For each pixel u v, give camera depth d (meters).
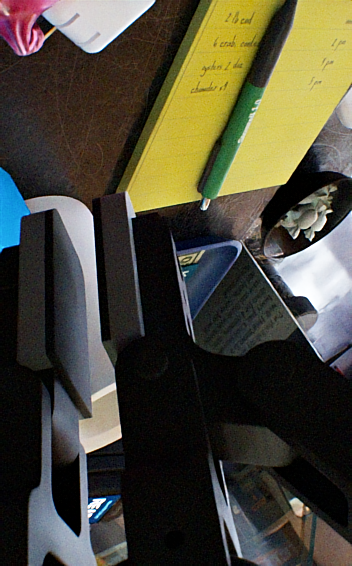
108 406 0.361
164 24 0.293
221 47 0.312
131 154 0.356
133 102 0.324
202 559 0.086
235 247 0.471
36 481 0.102
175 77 0.315
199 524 0.089
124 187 0.367
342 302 4.230
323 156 0.729
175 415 0.105
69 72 0.287
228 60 0.322
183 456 0.100
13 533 0.092
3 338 0.127
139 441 0.103
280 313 0.548
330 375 0.104
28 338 0.121
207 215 0.448
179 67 0.311
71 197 0.359
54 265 0.132
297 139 0.413
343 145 0.732
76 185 0.353
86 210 0.363
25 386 0.114
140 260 0.133
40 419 0.109
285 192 0.715
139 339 0.115
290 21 0.306
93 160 0.344
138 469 0.097
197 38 0.299
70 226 0.340
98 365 0.301
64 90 0.294
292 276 3.422
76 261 0.152
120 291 0.123
